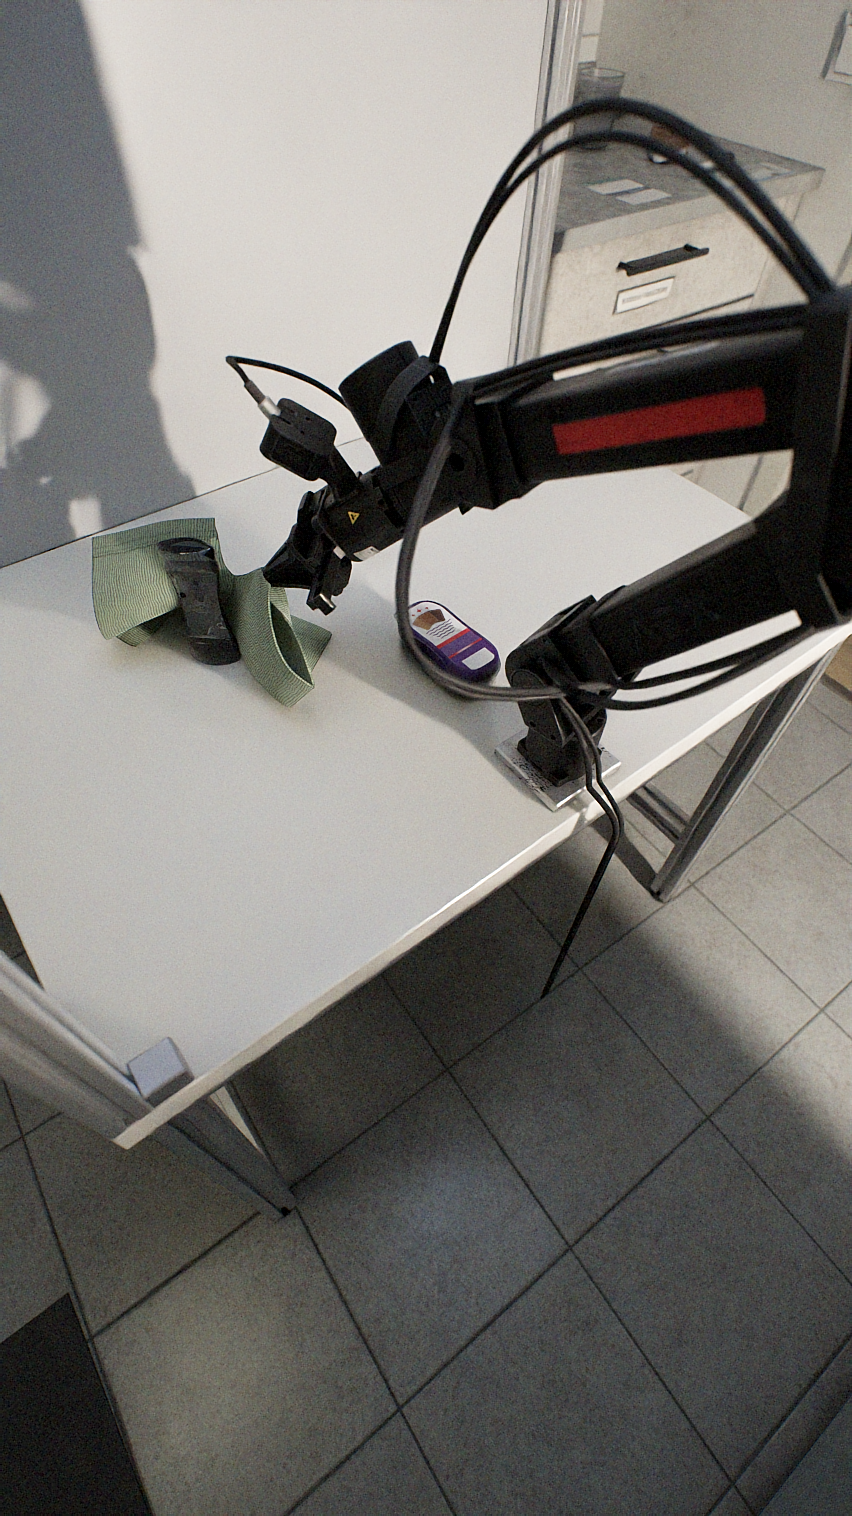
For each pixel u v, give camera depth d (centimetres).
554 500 90.2
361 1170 109.5
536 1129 113.5
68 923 54.4
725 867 143.2
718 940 133.7
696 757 160.1
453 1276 101.8
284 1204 99.0
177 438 82.6
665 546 84.9
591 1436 91.9
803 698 92.8
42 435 73.7
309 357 86.2
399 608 40.3
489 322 99.1
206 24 60.8
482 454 45.0
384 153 76.3
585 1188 108.7
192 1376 94.5
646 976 129.2
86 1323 97.6
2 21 53.6
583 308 119.8
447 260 89.0
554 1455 90.7
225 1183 72.8
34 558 80.9
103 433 77.3
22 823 59.7
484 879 57.6
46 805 60.8
